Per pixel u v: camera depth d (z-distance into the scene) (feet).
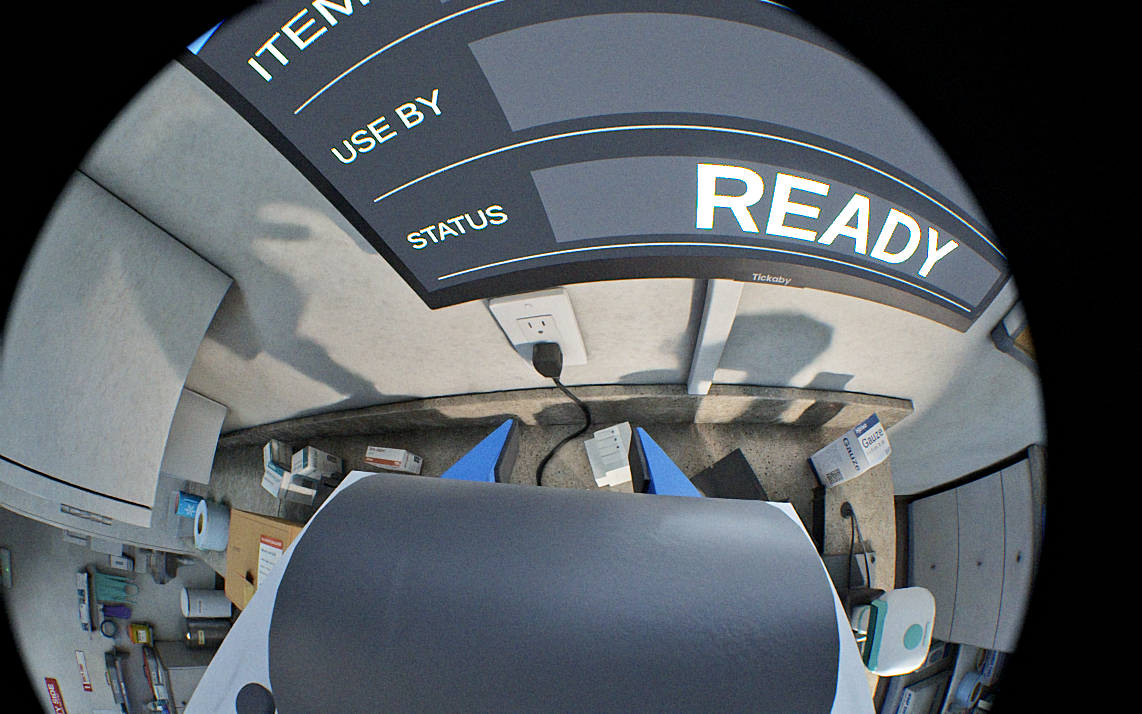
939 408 0.644
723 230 0.320
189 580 6.367
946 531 1.426
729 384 1.134
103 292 0.245
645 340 0.981
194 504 2.754
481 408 1.541
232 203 0.407
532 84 0.174
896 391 0.740
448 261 0.472
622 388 1.278
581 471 1.556
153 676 3.669
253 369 1.309
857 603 0.751
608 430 1.281
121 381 0.379
